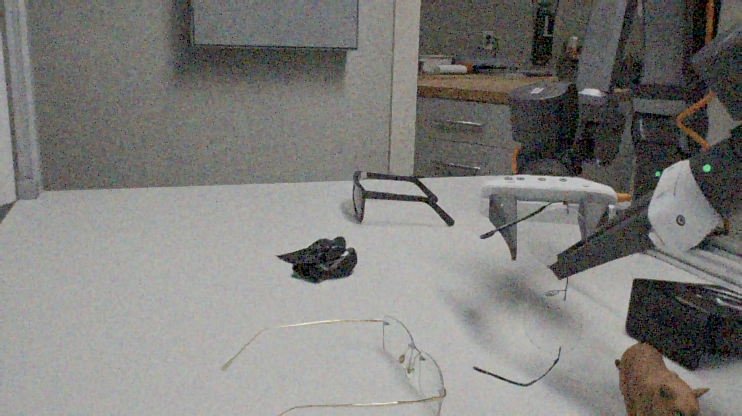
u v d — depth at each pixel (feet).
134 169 5.384
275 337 2.007
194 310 2.185
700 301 1.924
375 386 1.742
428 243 2.969
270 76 5.509
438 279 2.529
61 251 2.725
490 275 2.587
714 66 1.445
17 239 2.863
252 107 5.525
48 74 5.067
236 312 2.179
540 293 2.417
